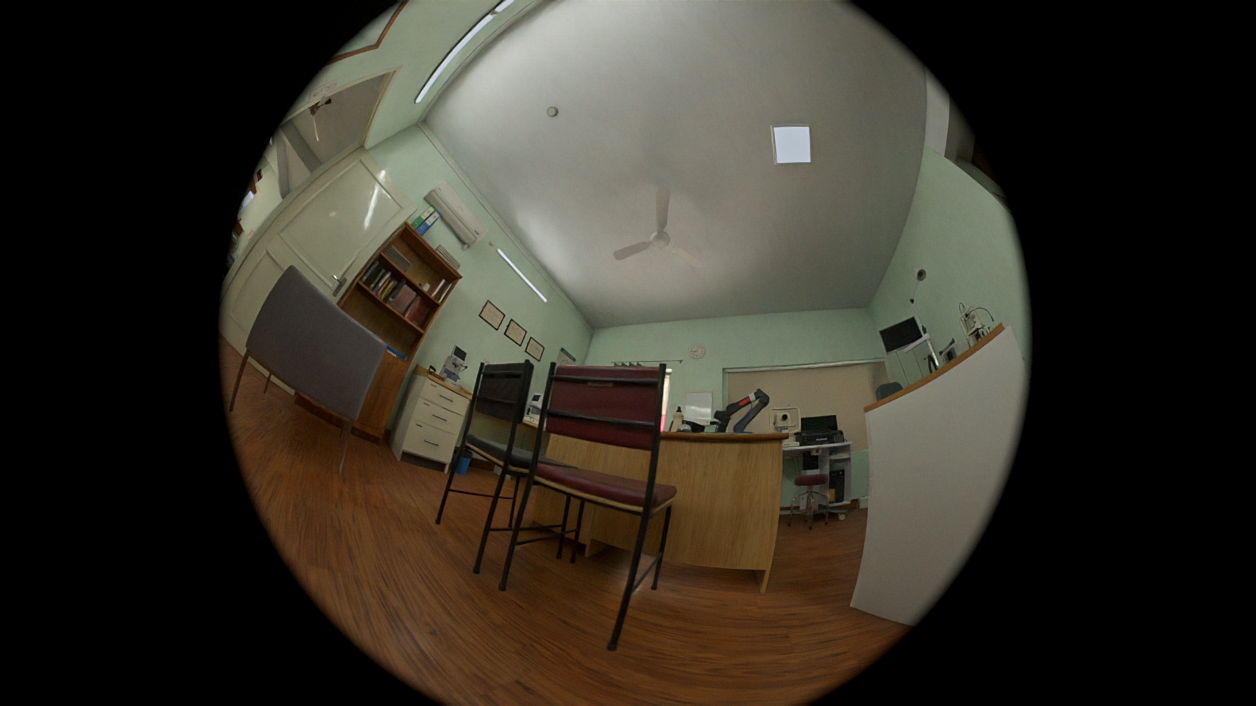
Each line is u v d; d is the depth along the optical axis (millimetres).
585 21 638
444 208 1758
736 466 851
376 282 1157
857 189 1300
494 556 582
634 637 293
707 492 840
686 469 935
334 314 487
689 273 3061
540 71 1057
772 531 624
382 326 1348
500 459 721
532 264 3252
